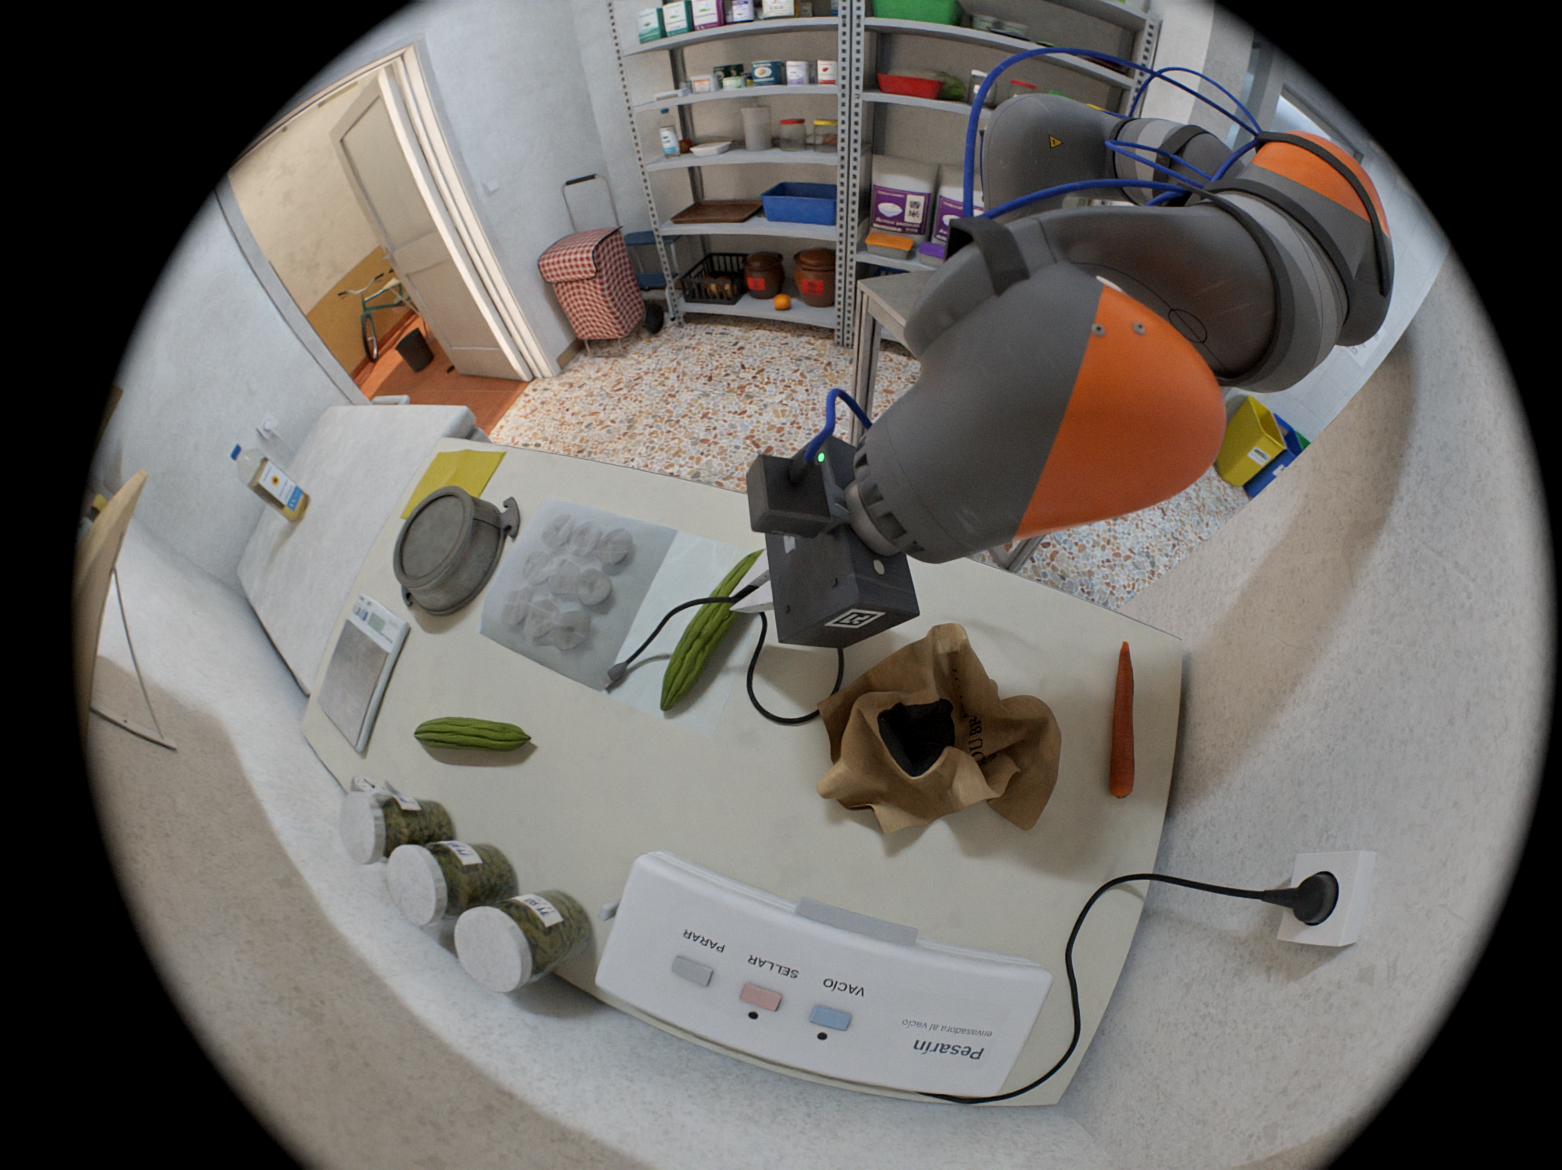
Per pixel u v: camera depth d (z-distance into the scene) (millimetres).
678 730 429
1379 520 162
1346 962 87
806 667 449
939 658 429
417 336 1911
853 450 318
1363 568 184
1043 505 194
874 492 246
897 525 248
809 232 1353
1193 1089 143
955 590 475
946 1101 284
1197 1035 186
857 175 1069
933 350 188
